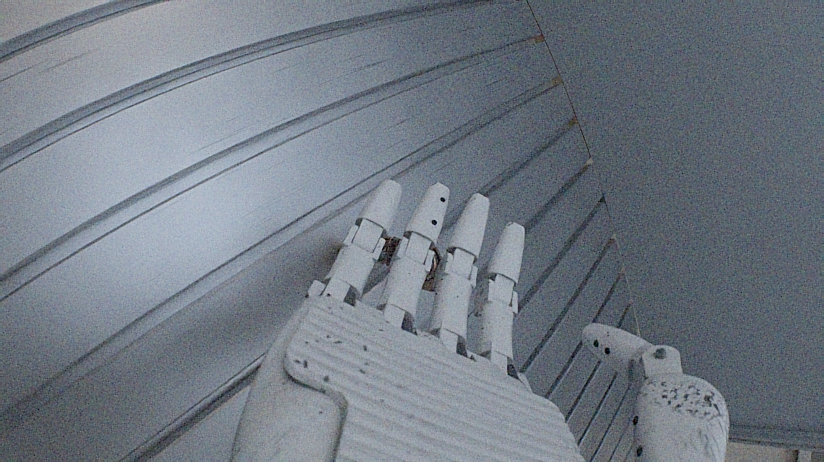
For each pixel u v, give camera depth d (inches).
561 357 14.97
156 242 6.94
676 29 12.30
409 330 4.79
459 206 12.05
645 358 4.15
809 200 11.22
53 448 5.22
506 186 13.48
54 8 5.62
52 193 5.75
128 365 6.37
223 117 7.90
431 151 12.11
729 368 16.95
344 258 5.49
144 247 6.79
